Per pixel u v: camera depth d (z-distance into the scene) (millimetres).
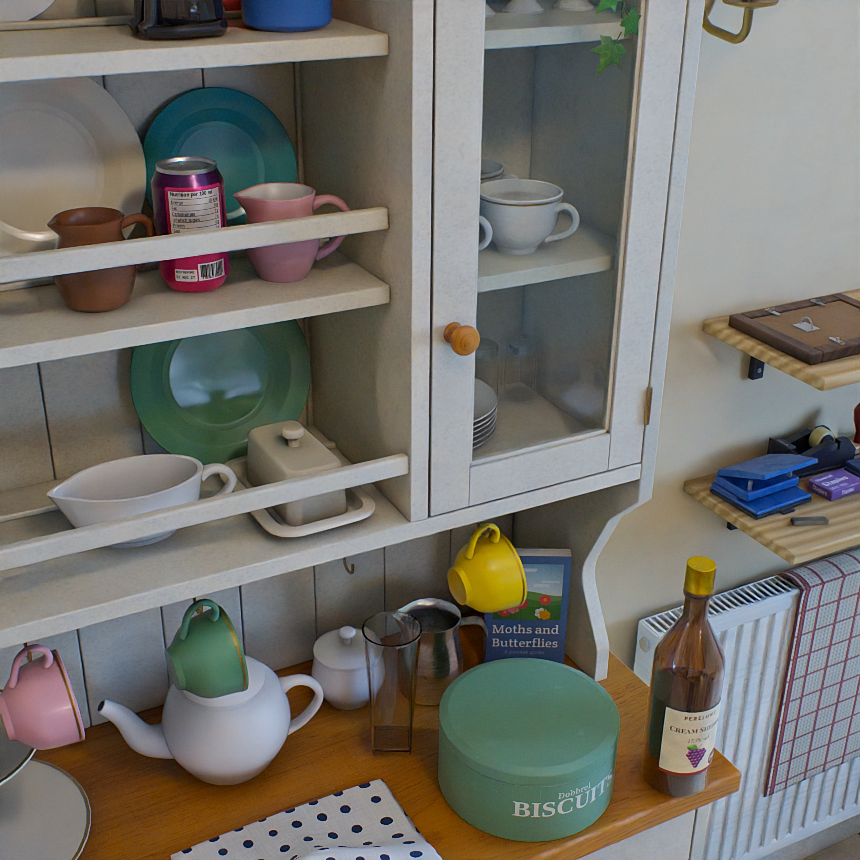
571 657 1553
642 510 1775
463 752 1258
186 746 1294
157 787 1337
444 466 1192
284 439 1227
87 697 1410
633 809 1314
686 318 1661
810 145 1641
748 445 1829
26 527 1187
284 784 1343
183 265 1086
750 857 2159
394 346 1151
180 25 976
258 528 1190
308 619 1519
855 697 2100
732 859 2136
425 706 1468
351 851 1203
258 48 981
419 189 1054
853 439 1887
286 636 1513
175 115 1172
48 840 1253
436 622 1503
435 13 996
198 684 1143
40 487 1261
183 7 980
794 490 1742
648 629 1800
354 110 1125
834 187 1695
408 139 1037
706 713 1280
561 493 1283
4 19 1036
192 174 1057
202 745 1286
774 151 1614
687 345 1683
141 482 1197
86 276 1031
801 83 1589
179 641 1152
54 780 1324
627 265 1200
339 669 1417
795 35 1552
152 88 1162
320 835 1264
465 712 1311
